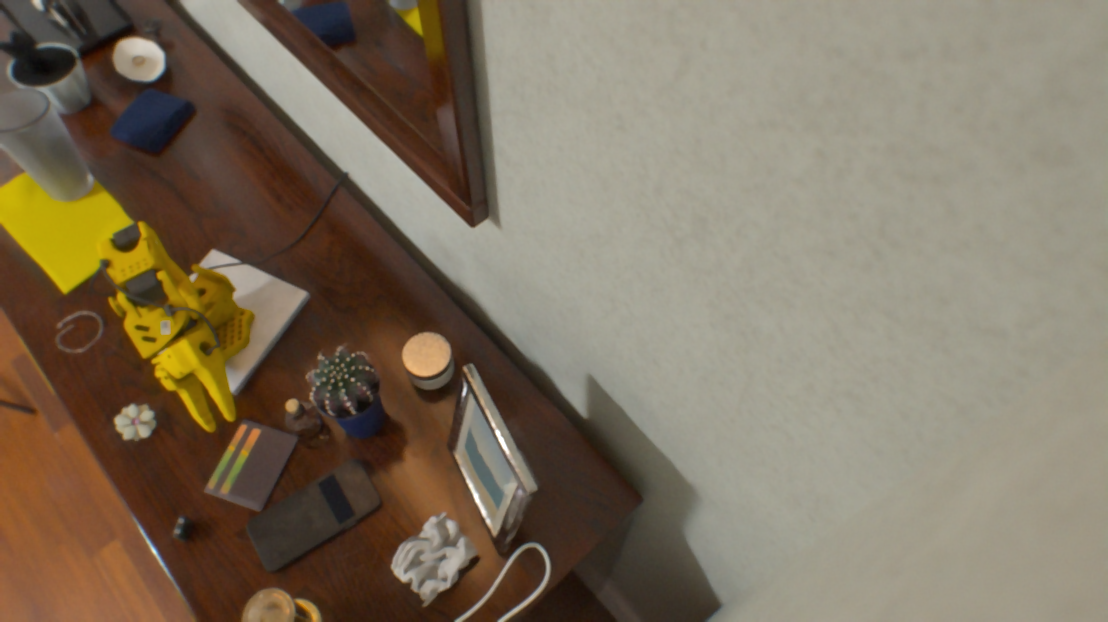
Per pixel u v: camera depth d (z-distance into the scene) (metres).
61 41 1.303
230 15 1.148
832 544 0.539
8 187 1.146
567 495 0.916
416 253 1.146
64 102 1.198
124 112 1.206
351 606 0.856
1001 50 0.283
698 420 0.706
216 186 1.151
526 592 0.862
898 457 0.493
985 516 0.246
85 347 1.018
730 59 0.394
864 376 0.469
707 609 1.084
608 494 0.917
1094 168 0.284
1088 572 0.152
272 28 0.912
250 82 1.322
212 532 0.897
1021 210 0.316
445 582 0.854
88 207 1.130
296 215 1.124
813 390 0.523
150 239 0.875
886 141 0.349
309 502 0.904
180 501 0.915
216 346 0.788
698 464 0.773
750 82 0.393
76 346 1.019
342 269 1.077
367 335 1.025
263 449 0.941
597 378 0.853
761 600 0.636
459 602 0.857
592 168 0.574
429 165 0.790
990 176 0.318
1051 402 0.307
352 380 0.835
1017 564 0.185
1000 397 0.390
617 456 0.974
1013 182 0.311
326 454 0.943
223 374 0.810
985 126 0.306
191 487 0.923
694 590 1.076
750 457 0.667
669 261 0.569
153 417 0.968
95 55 1.293
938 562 0.248
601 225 0.619
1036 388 0.362
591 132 0.544
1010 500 0.237
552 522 0.900
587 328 0.783
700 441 0.732
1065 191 0.297
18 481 1.804
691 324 0.602
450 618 0.849
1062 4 0.260
